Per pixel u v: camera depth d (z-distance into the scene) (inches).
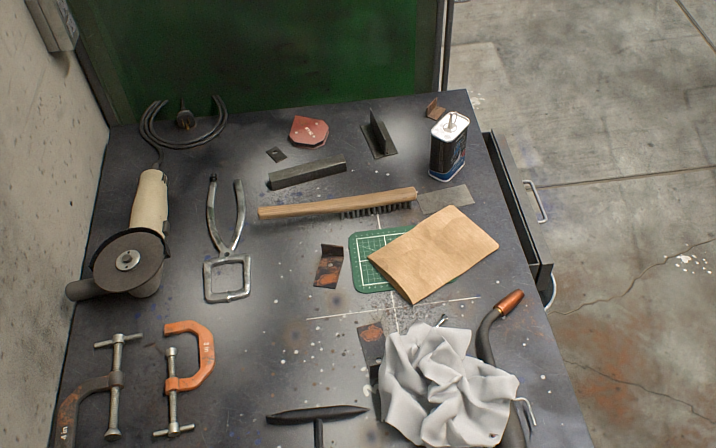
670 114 101.61
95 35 49.78
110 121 55.63
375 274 43.07
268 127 53.00
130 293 41.80
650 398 72.29
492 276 42.83
